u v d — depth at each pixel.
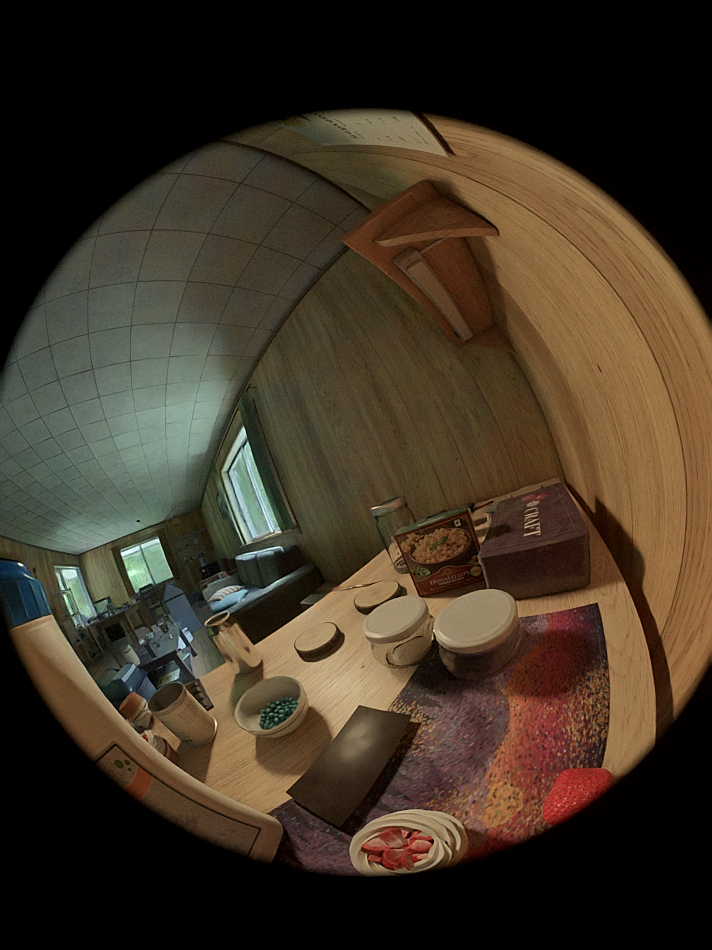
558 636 0.135
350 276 0.824
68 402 0.401
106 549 2.749
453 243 0.191
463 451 0.810
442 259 0.233
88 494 1.255
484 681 0.140
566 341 0.159
